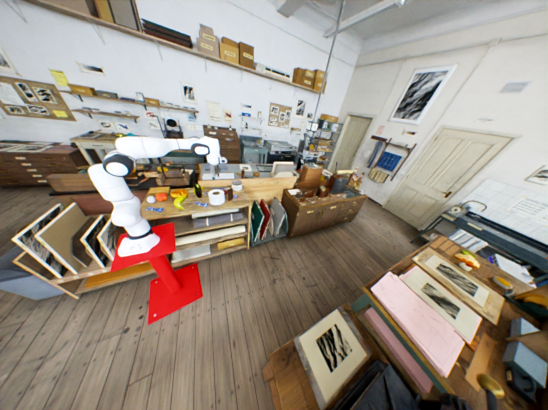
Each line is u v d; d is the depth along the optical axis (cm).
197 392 101.5
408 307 89.3
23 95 219.7
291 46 330.0
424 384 85.1
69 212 115.3
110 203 144.9
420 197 325.0
